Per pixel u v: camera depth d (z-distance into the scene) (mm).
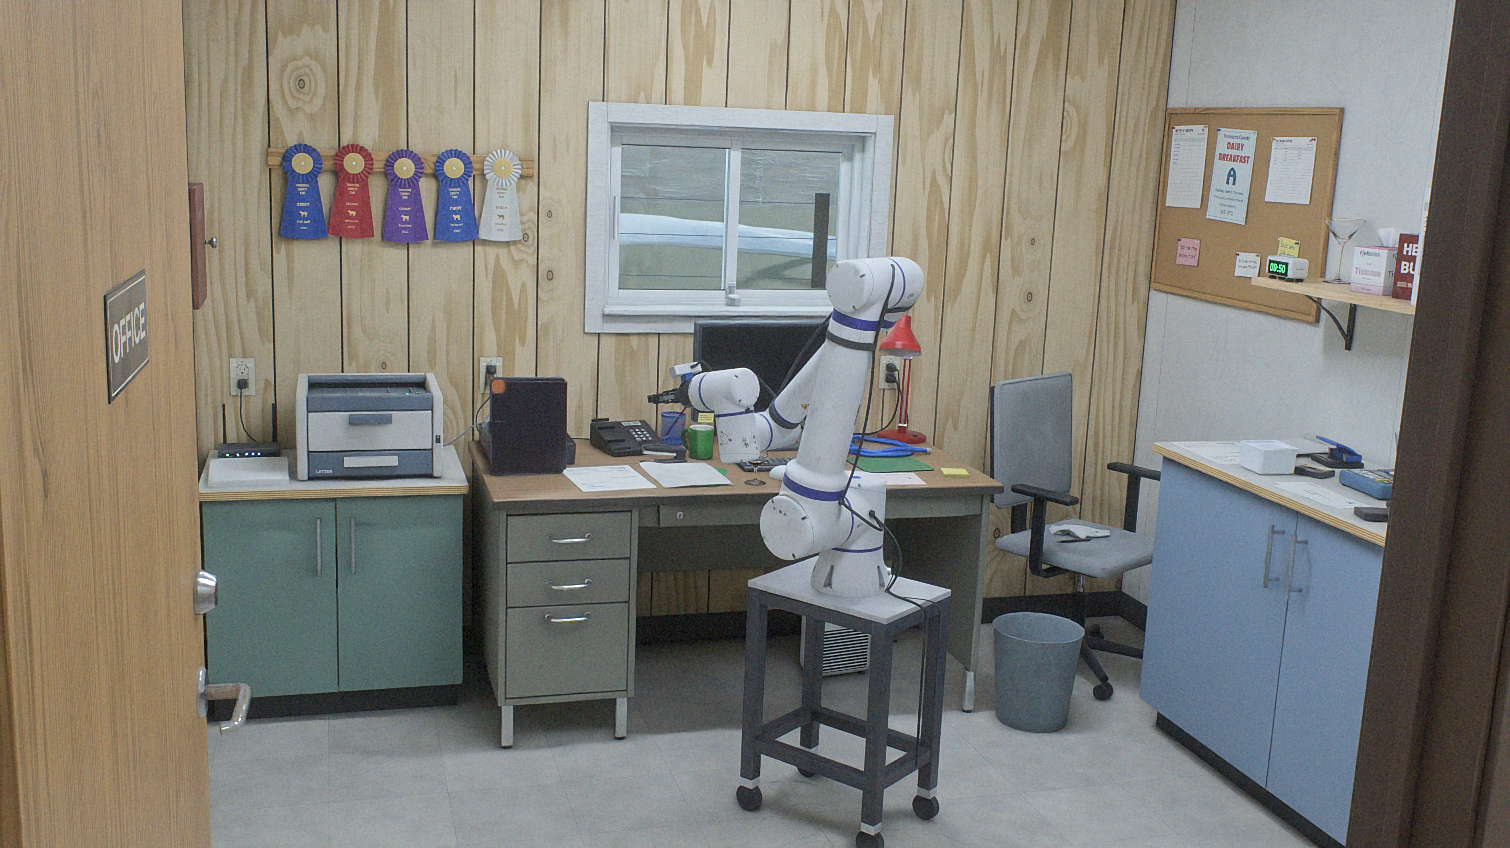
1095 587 5532
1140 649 4957
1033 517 4709
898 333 4671
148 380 1556
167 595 1678
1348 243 4297
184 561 1821
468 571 4844
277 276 4492
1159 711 4403
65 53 1162
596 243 4732
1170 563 4332
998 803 3967
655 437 4662
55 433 1115
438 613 4334
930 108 4969
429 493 4228
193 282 3602
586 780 4001
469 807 3817
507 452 4233
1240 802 4035
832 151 5036
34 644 1043
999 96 5029
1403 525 1150
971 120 5018
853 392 3393
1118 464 5103
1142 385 5398
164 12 1695
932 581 4816
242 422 4488
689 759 4161
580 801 3877
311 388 4451
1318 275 4401
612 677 4201
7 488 972
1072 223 5202
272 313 4521
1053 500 4620
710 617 5117
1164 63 5177
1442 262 1105
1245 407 4793
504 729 4167
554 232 4700
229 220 4421
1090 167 5178
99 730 1275
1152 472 5002
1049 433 5049
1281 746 3837
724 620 5134
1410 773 1135
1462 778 1094
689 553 4908
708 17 4699
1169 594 4340
